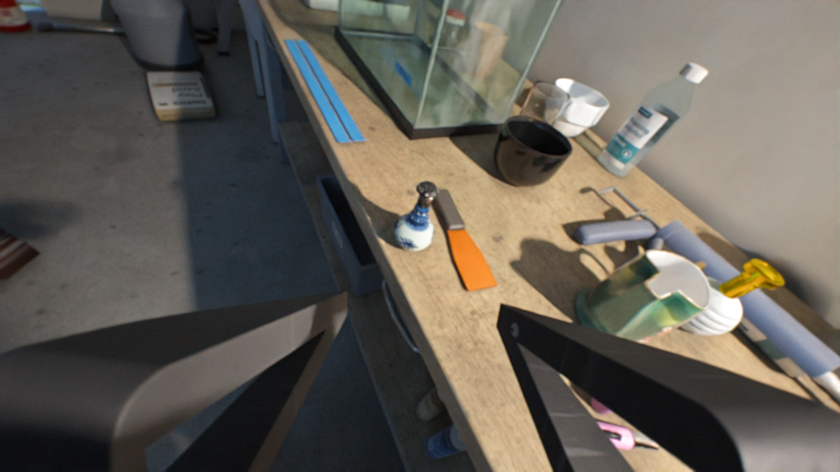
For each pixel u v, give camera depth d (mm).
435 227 394
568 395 81
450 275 351
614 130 701
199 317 59
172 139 1533
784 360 366
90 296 1002
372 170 435
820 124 451
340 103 523
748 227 543
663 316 288
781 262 517
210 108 1663
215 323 57
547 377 86
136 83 1739
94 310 979
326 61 617
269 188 1485
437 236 385
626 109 670
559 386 83
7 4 1689
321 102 511
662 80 603
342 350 1089
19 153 1271
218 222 1296
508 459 247
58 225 1122
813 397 368
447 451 631
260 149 1643
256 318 63
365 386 1033
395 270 337
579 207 505
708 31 532
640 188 600
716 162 561
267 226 1343
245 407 71
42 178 1225
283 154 1579
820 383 355
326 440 914
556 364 74
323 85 548
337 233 974
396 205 402
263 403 72
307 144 1386
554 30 771
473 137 566
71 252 1074
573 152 629
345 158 438
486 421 261
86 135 1417
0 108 1394
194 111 1632
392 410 791
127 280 1061
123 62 1832
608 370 57
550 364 76
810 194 474
